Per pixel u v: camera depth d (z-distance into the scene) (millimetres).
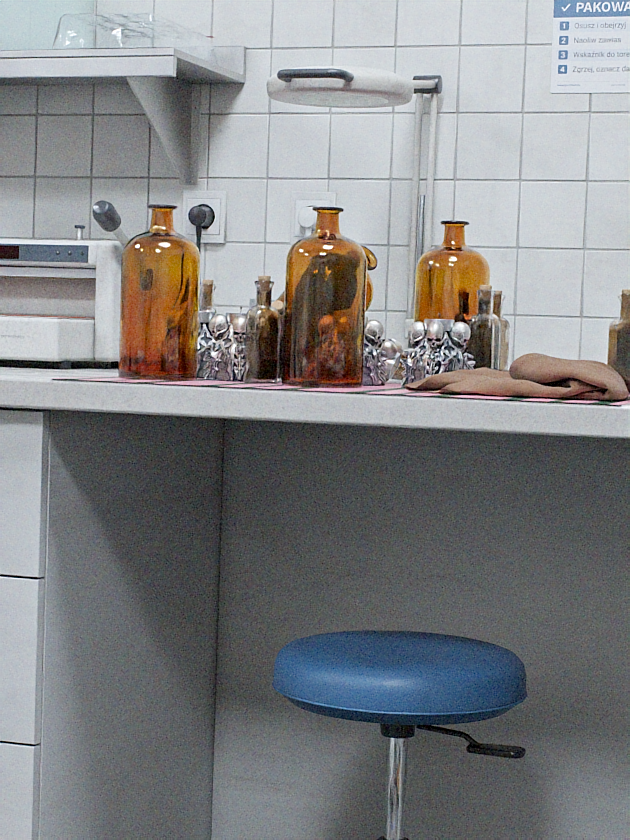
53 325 2626
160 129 2780
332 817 2845
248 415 2170
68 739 2399
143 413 2214
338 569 2826
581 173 2708
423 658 2333
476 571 2758
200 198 2886
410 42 2782
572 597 2714
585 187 2707
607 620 2699
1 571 2314
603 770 2709
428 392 2202
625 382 2180
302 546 2843
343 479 2818
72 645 2397
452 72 2763
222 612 2889
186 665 2779
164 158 2915
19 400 2263
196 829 2851
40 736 2327
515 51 2732
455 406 2091
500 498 2742
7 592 2312
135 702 2602
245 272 2879
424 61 2776
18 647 2310
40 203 2986
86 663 2440
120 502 2519
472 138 2758
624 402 2095
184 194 2894
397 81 2284
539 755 2739
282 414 2156
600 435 2041
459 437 2759
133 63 2612
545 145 2723
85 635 2433
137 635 2597
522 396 2150
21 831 2319
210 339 2451
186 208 2894
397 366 2551
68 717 2396
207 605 2849
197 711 2831
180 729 2768
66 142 2967
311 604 2842
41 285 2861
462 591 2766
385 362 2517
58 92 2968
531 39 2724
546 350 2734
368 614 2814
